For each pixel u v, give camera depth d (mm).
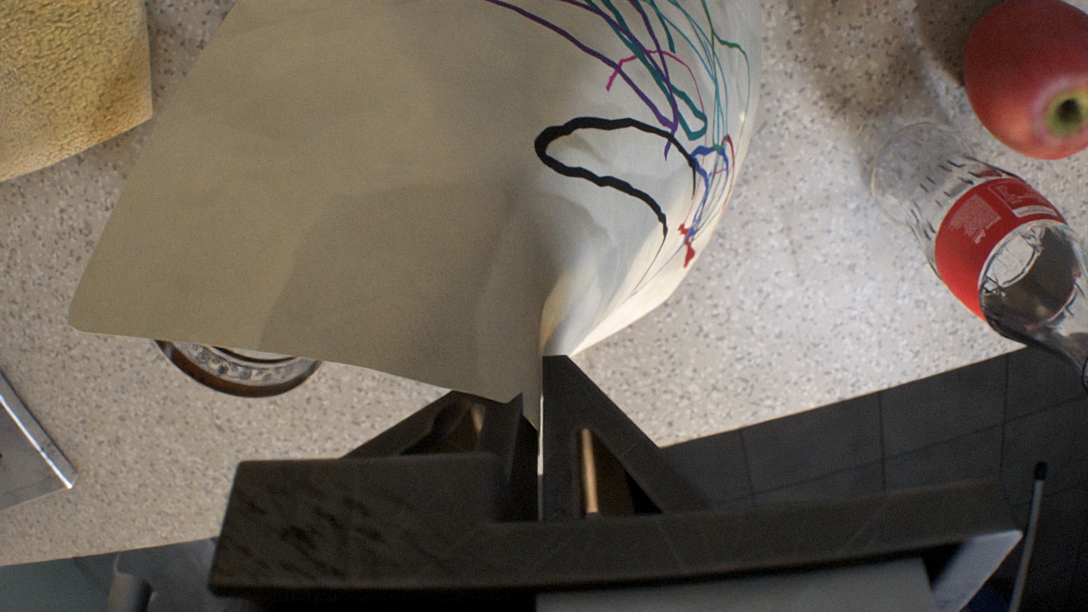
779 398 398
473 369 112
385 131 135
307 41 154
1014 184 247
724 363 388
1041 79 248
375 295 115
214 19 308
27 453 418
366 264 118
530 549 75
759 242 355
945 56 307
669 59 195
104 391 408
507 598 75
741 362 387
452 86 144
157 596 1173
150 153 134
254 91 143
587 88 159
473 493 81
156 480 441
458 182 129
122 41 290
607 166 155
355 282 116
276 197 126
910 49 307
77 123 291
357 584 74
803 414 1523
